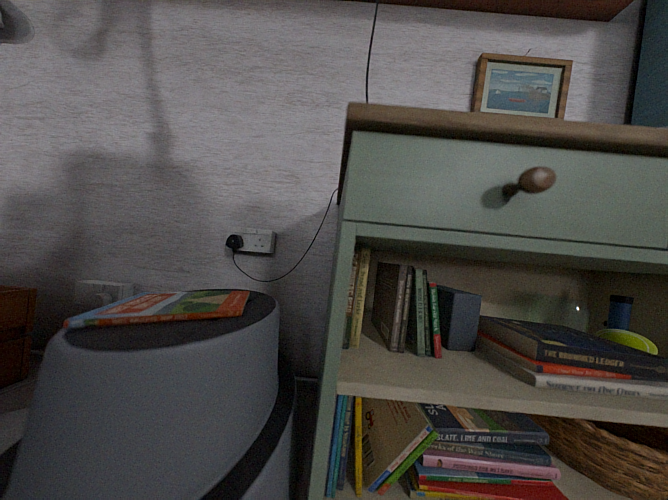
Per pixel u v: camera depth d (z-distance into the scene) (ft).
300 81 1.656
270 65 1.657
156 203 1.677
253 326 0.716
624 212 0.619
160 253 1.680
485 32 1.637
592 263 0.868
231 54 1.660
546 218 0.621
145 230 1.680
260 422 0.774
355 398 0.792
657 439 1.087
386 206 0.626
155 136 1.672
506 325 0.966
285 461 0.758
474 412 0.987
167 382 0.500
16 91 1.681
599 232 0.620
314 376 1.676
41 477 0.427
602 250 0.627
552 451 1.076
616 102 1.631
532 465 0.847
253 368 0.713
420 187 0.624
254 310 0.879
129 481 0.458
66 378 0.445
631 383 0.733
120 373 0.459
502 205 0.622
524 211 0.622
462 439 0.868
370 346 0.937
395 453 0.832
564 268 1.537
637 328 1.279
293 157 1.662
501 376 0.780
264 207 1.668
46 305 1.694
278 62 1.656
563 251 0.628
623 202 0.618
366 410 1.132
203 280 1.679
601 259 0.667
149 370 0.481
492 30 1.636
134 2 1.664
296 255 1.669
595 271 1.514
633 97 1.629
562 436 1.015
